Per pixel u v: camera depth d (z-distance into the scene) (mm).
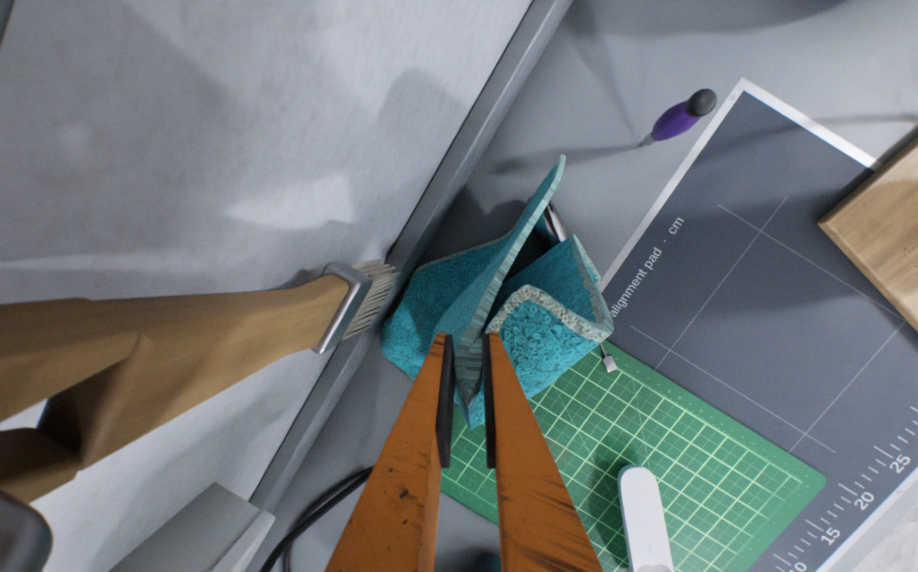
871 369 326
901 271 302
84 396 54
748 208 316
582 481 363
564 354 96
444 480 377
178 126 68
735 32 297
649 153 316
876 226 299
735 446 344
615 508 364
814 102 300
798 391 335
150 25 55
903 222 297
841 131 301
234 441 199
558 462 363
